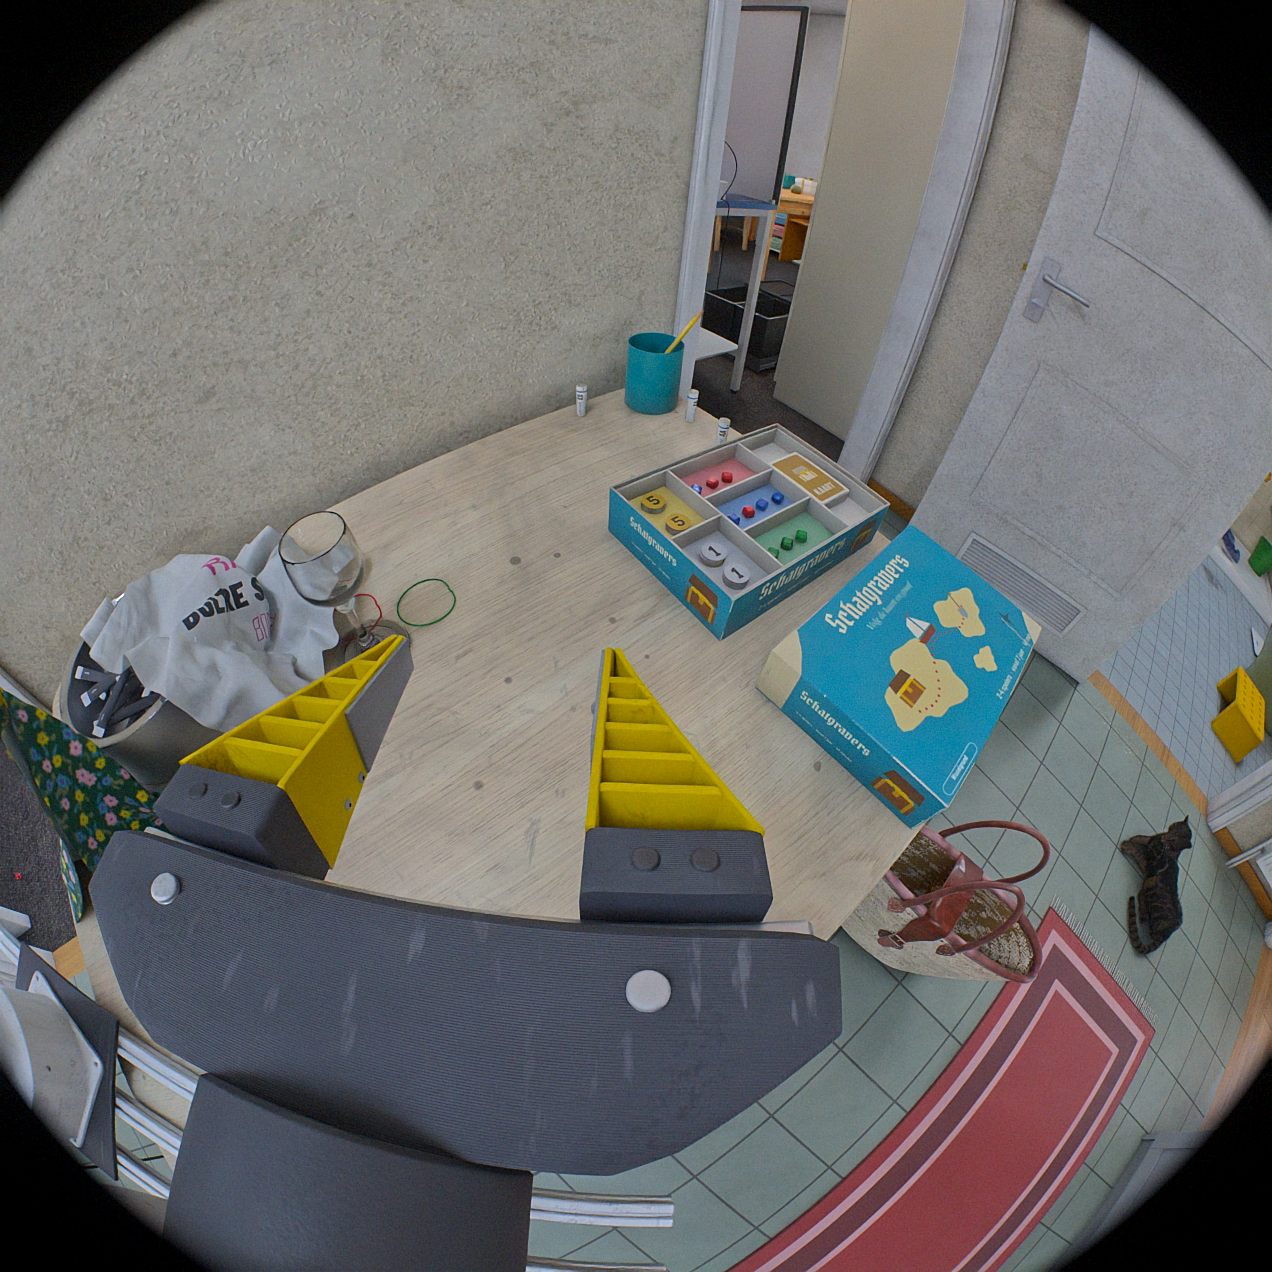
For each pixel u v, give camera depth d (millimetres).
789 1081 779
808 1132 705
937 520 1450
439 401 614
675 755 100
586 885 73
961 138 799
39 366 228
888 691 401
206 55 140
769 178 1474
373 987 52
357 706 110
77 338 248
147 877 56
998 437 1156
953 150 843
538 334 636
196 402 394
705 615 493
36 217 131
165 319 312
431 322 527
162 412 370
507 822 382
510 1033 50
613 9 308
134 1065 197
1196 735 1276
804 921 76
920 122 999
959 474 1307
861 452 1734
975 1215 492
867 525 543
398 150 347
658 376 675
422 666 458
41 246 156
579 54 348
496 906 343
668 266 674
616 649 139
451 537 557
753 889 72
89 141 122
